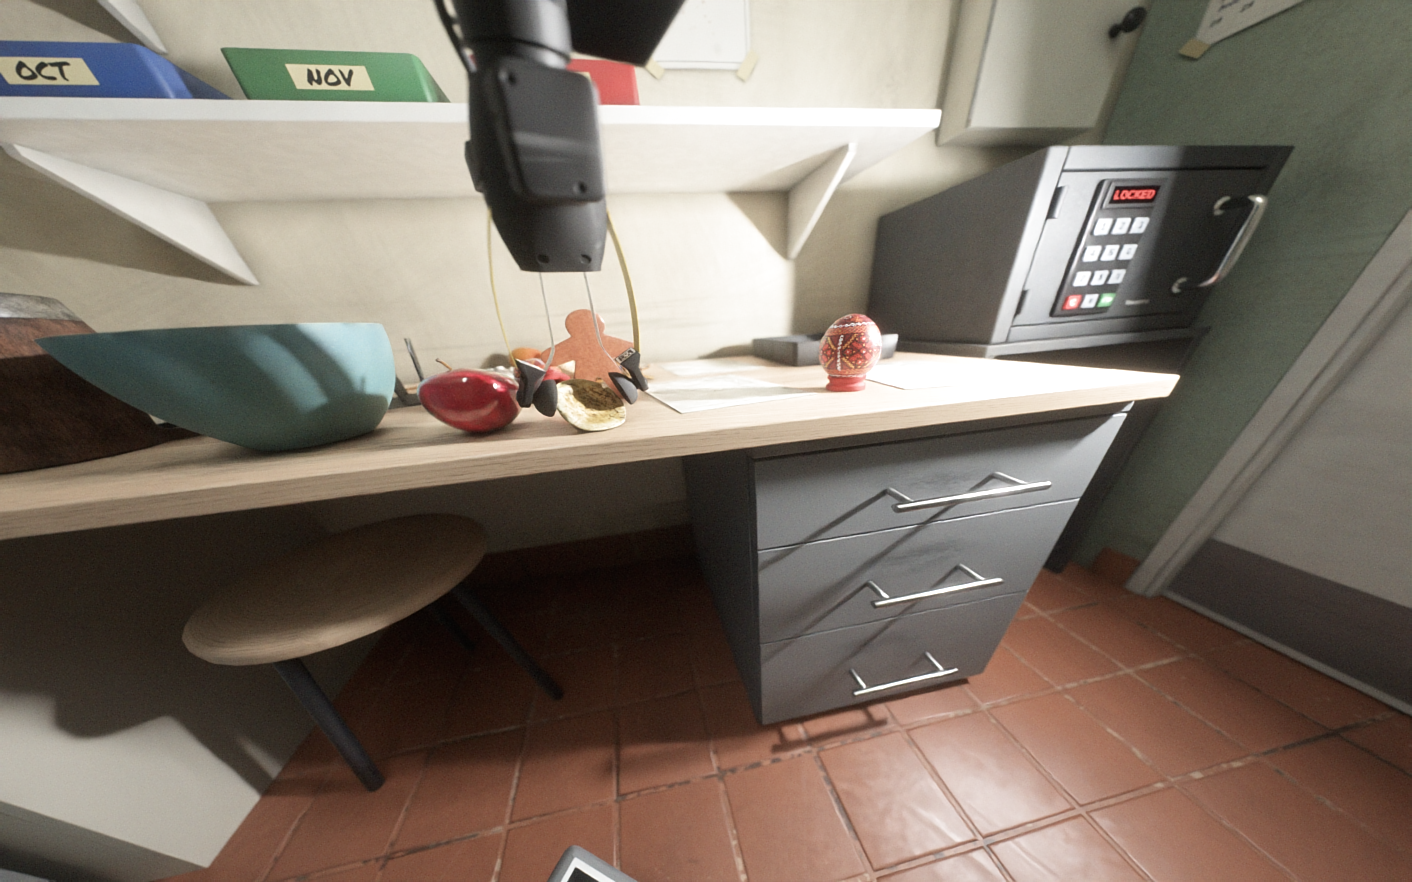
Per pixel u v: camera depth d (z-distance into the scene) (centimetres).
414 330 71.4
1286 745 57.4
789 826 52.2
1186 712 62.7
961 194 57.7
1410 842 46.7
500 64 14.3
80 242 57.2
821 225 75.4
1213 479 72.0
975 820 51.5
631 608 94.5
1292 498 65.9
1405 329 53.4
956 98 66.2
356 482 26.4
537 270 22.5
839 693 61.3
